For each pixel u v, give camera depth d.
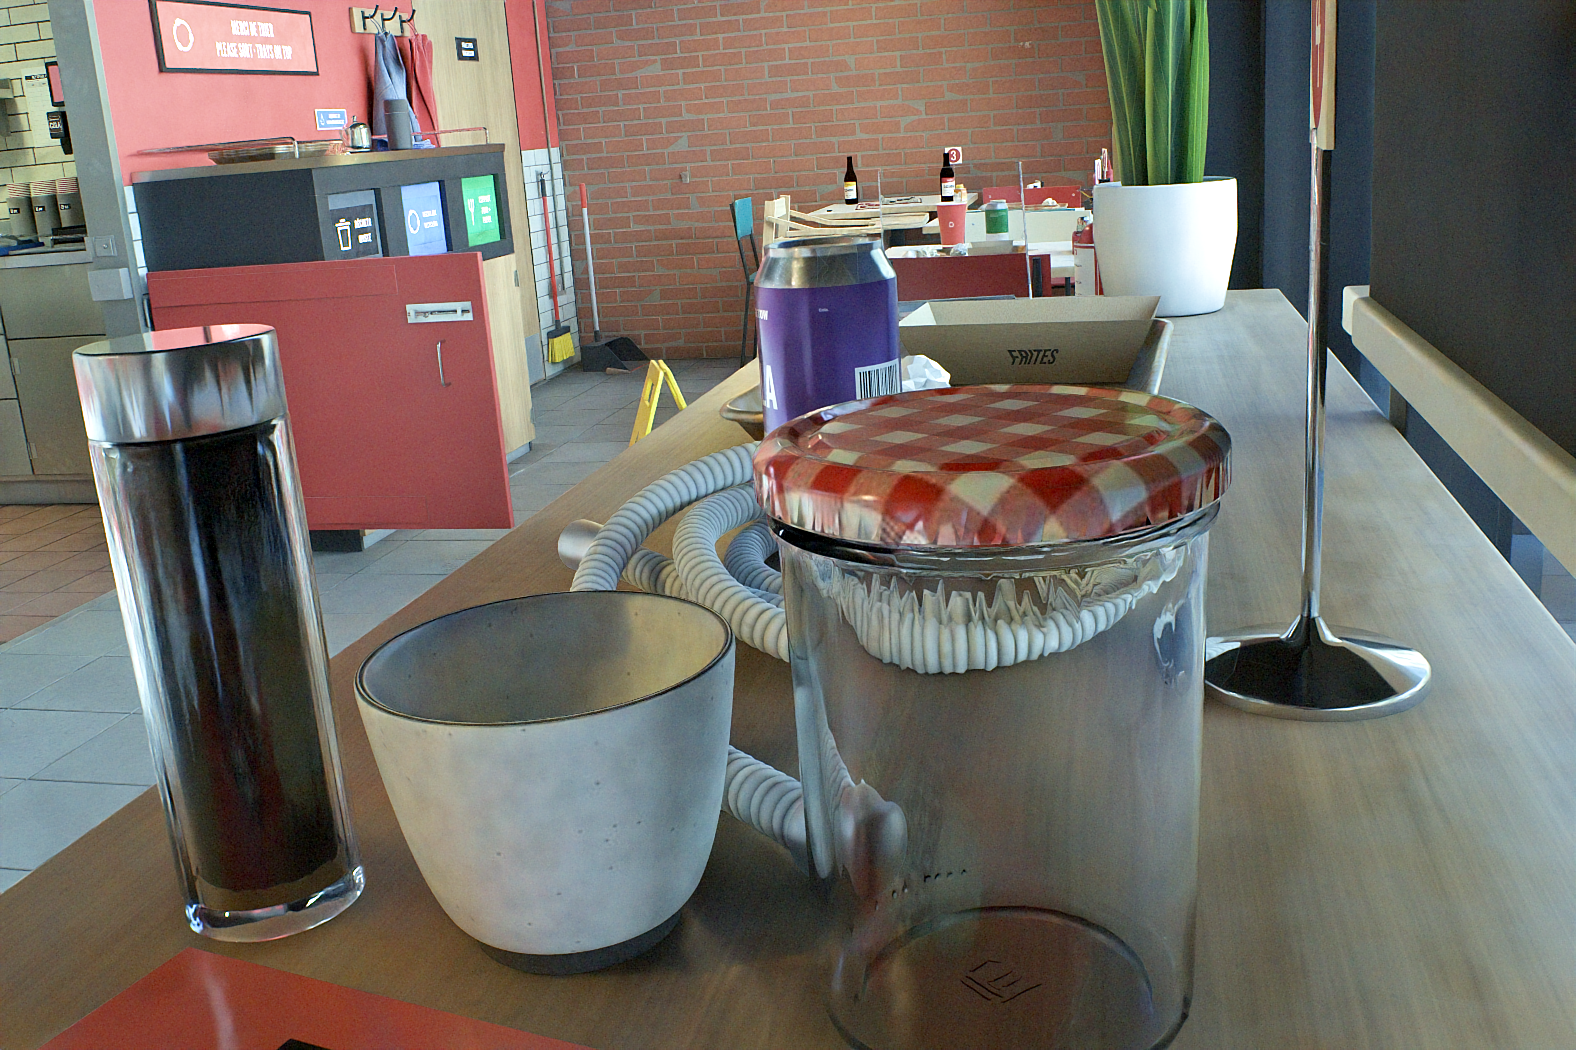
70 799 2.687
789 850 0.360
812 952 0.315
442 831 0.293
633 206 7.252
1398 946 0.300
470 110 6.256
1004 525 0.222
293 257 4.037
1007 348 0.922
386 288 3.944
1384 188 0.687
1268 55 1.459
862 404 0.290
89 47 3.917
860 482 0.231
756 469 0.254
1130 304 0.996
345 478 4.142
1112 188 1.178
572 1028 0.293
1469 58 0.512
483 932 0.306
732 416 0.796
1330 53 0.360
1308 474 0.425
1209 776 0.383
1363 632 0.457
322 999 0.306
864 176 6.960
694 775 0.302
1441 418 0.531
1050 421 0.260
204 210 4.058
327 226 4.031
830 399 0.647
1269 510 0.622
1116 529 0.225
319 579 3.998
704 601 0.497
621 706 0.283
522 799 0.283
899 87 6.810
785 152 7.009
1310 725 0.409
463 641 0.346
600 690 0.356
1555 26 0.408
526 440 5.384
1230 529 0.599
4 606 3.954
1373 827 0.349
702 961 0.314
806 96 6.916
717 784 0.314
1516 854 0.332
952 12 6.661
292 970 0.321
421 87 5.610
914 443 0.250
